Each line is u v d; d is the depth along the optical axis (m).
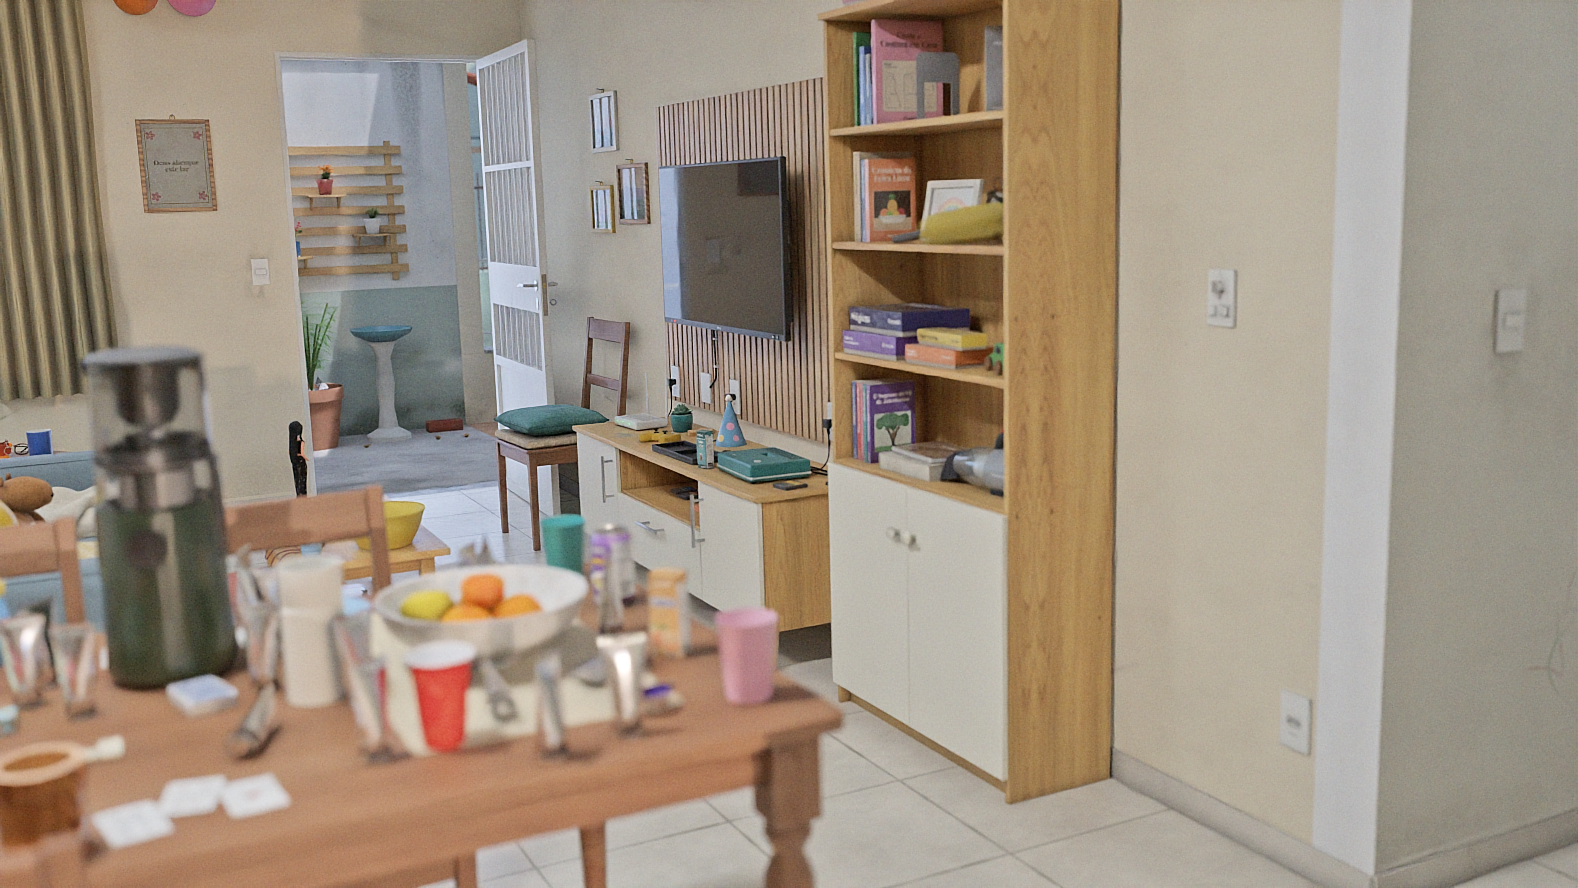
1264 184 2.807
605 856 2.543
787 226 4.333
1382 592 2.650
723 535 4.307
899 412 3.787
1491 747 2.848
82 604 2.359
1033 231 3.086
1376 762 2.702
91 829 1.481
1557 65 2.664
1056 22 3.040
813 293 4.467
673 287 5.125
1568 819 2.985
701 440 4.491
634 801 1.691
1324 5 2.634
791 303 4.431
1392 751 2.712
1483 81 2.579
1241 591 2.973
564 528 2.351
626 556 2.219
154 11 6.180
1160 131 3.051
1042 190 3.082
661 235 5.178
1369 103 2.567
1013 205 3.053
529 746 1.674
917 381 3.933
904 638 3.582
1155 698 3.249
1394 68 2.513
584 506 5.461
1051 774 3.316
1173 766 3.217
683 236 4.998
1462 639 2.762
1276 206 2.785
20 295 6.004
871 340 3.647
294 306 6.607
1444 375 2.637
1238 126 2.852
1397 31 2.500
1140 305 3.162
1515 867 2.909
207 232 6.395
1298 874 2.899
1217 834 3.094
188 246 6.367
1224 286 2.915
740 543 4.202
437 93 8.874
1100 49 3.102
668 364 5.572
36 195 6.040
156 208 6.273
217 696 1.826
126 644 1.891
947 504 3.343
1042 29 3.026
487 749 1.669
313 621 1.818
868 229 3.666
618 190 5.911
